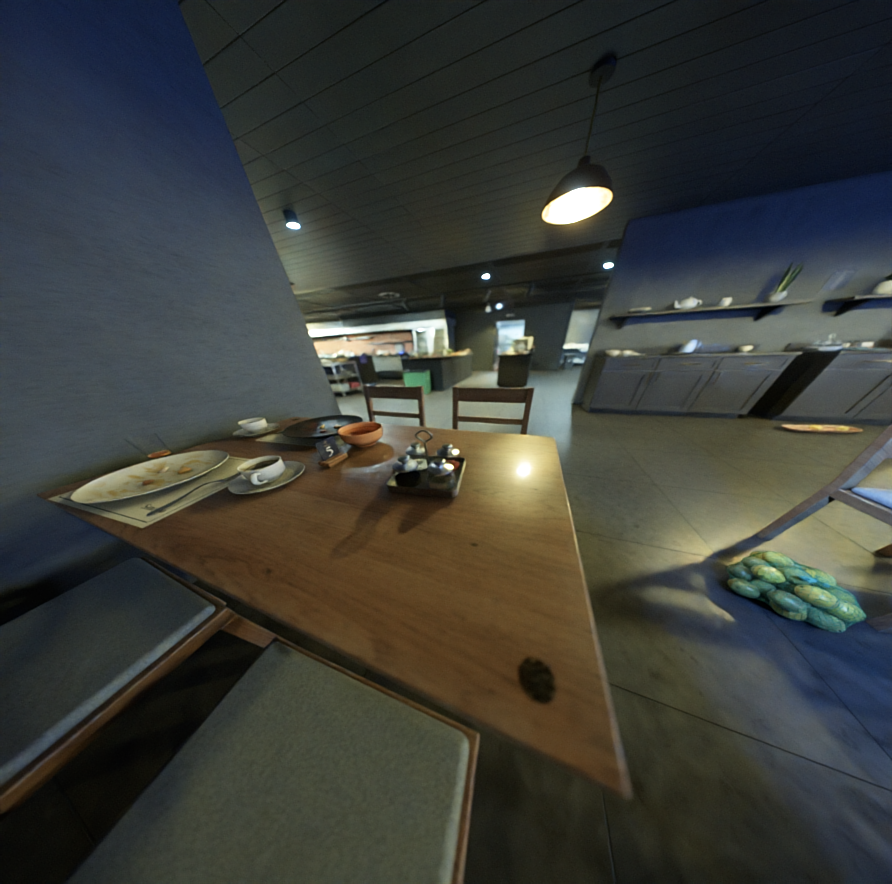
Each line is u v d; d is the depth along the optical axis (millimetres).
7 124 494
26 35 498
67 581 650
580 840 412
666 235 2135
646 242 2200
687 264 2199
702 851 399
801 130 1280
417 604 264
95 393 646
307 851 240
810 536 1005
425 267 3155
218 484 534
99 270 622
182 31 689
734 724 528
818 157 1484
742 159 1473
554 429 2392
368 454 656
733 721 532
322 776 282
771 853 395
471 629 238
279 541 362
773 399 2363
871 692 566
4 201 503
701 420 2460
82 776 499
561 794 455
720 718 537
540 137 1251
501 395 1129
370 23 787
